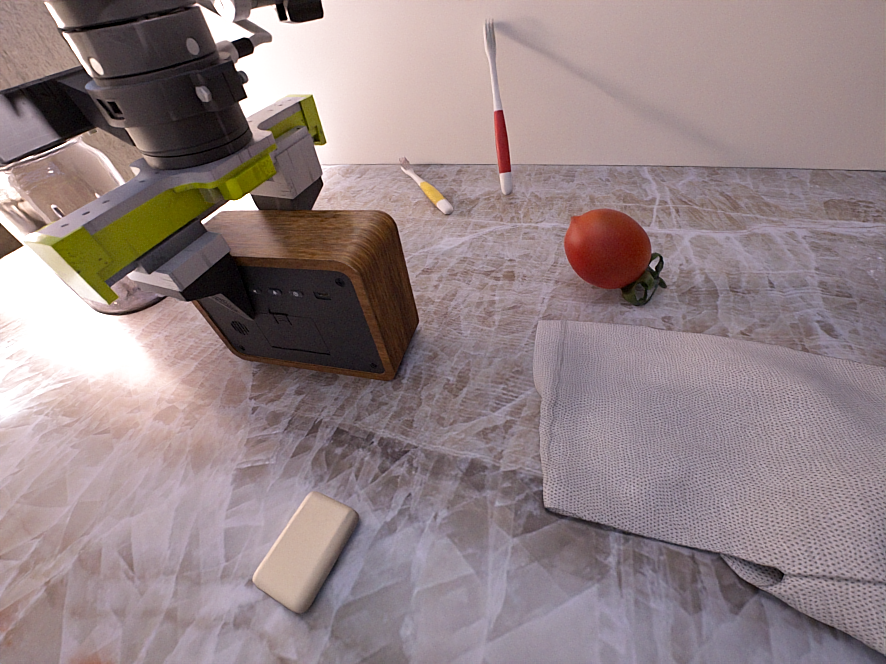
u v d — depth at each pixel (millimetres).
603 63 408
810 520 158
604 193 429
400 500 211
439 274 359
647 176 445
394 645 165
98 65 150
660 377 239
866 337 244
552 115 461
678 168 449
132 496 235
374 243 218
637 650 152
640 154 458
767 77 369
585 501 190
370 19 454
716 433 208
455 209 449
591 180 456
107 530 220
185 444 258
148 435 268
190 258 188
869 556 141
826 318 260
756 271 303
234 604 184
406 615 172
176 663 170
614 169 469
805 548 152
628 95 420
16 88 171
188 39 157
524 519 195
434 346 292
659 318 281
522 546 186
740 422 208
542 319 297
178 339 343
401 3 431
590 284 319
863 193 362
